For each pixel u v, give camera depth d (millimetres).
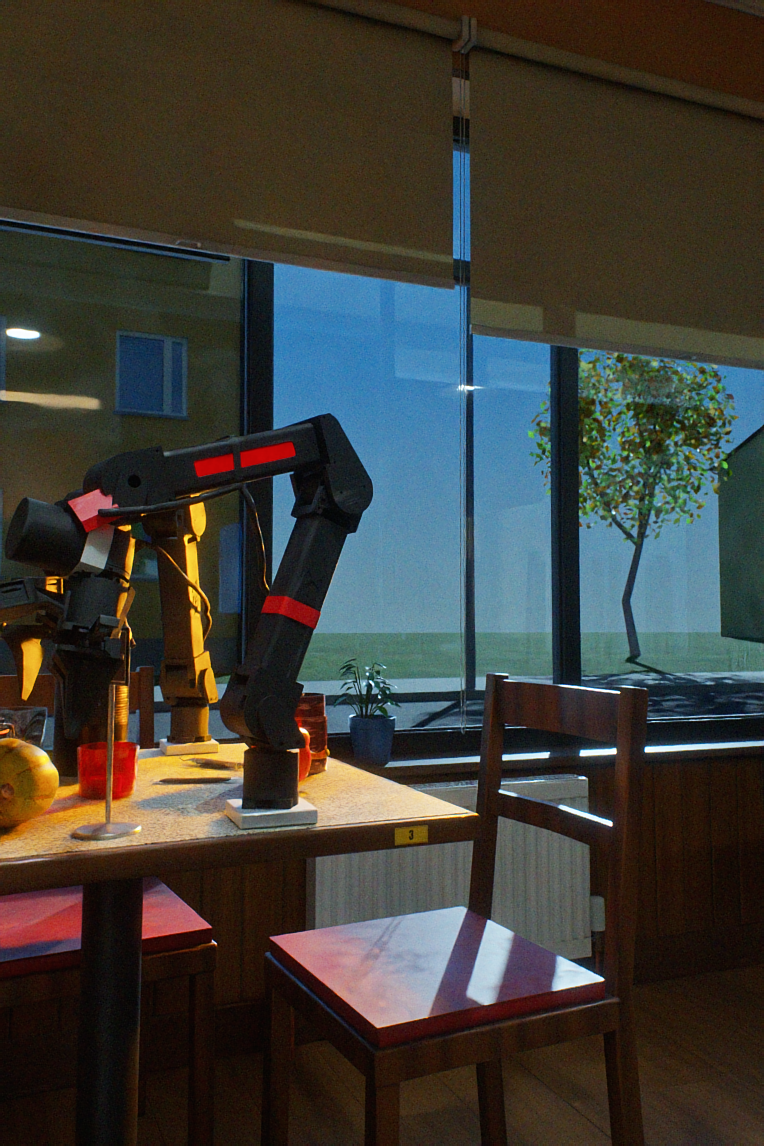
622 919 1363
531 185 2553
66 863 907
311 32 2334
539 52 2538
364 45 2387
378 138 2384
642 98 2717
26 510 906
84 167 2101
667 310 2704
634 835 1381
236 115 2244
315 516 1079
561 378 2805
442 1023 1228
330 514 1099
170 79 2188
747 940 2713
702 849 2690
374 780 1302
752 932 2721
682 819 2671
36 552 908
